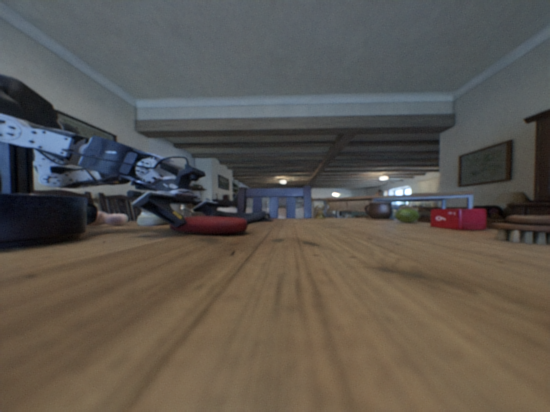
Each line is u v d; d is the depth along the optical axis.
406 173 5.294
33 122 0.361
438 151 3.237
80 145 0.271
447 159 2.113
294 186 7.980
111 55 1.482
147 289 0.079
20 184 0.360
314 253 0.142
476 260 0.121
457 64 1.584
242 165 4.282
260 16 1.186
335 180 6.391
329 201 1.555
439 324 0.054
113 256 0.134
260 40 1.354
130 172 0.304
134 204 0.227
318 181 6.418
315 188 8.939
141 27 1.255
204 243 0.185
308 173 5.256
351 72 1.673
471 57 1.511
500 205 1.586
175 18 1.197
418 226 0.361
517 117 1.466
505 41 1.367
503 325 0.054
